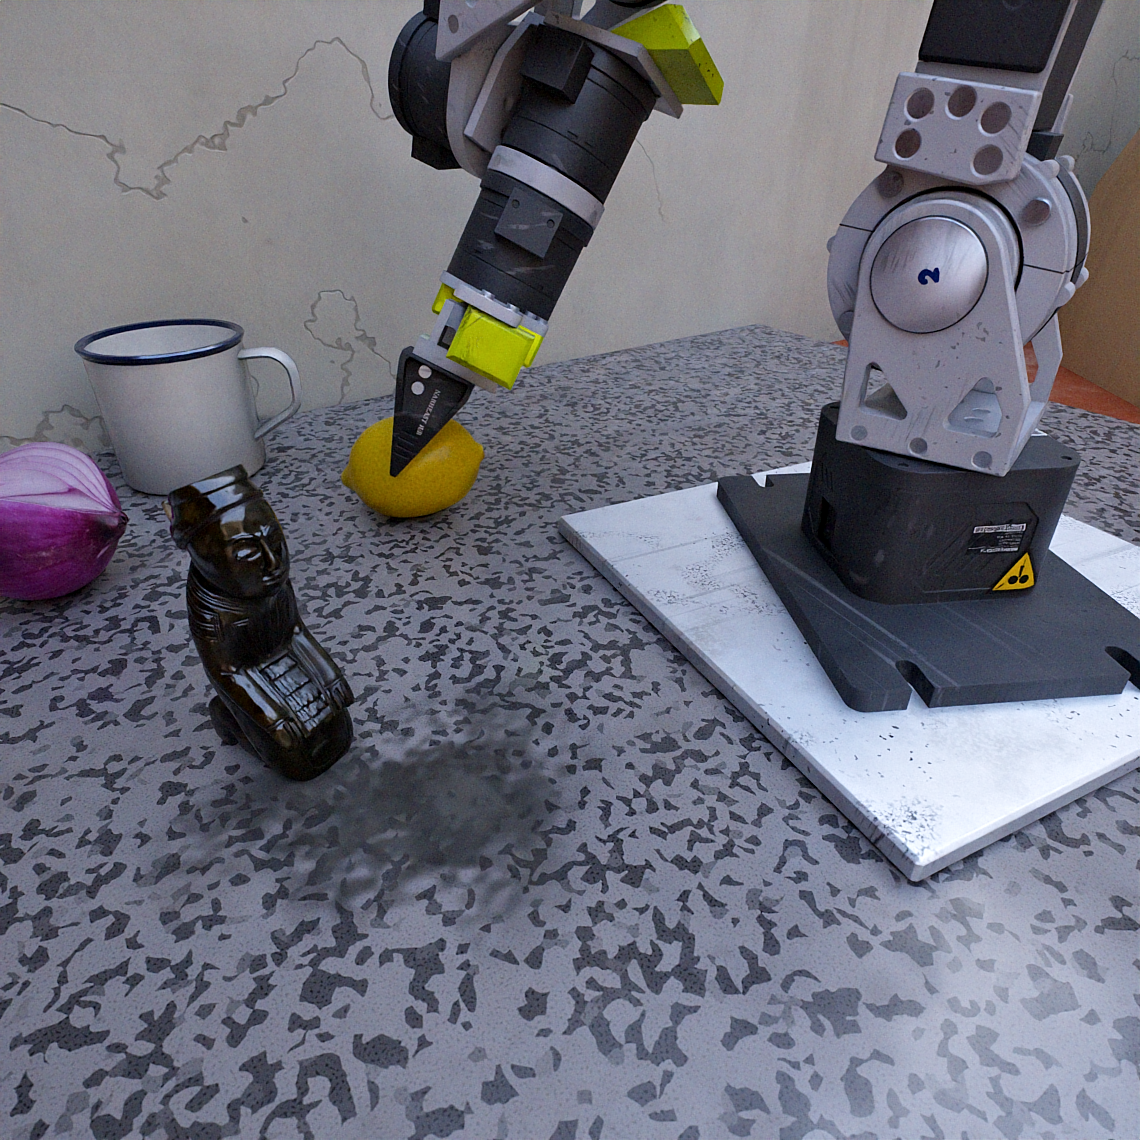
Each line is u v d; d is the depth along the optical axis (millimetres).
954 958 199
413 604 341
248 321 517
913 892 215
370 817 237
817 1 670
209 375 413
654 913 210
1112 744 251
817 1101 170
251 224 494
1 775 253
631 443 505
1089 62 933
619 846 229
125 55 424
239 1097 171
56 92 414
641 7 331
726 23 628
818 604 306
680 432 522
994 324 252
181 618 331
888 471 282
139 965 197
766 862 224
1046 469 280
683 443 505
